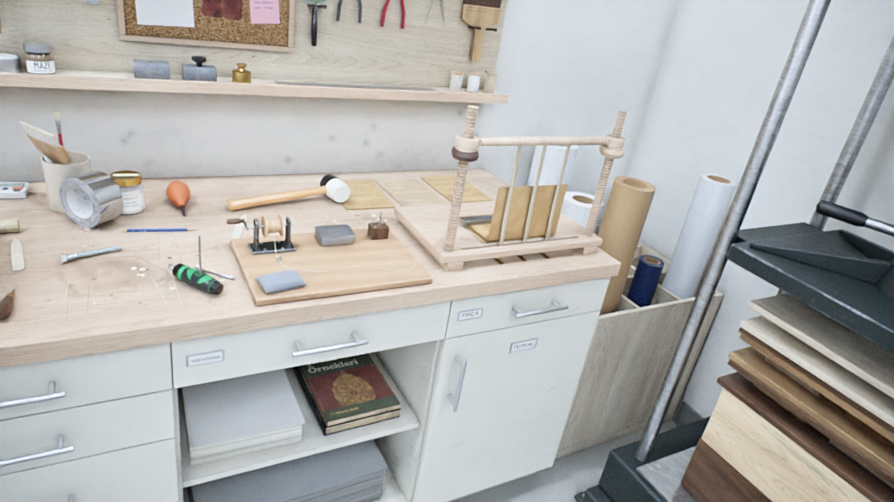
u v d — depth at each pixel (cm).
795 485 149.0
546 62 216.8
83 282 120.3
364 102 191.0
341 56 179.1
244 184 176.9
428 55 192.1
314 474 167.9
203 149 174.2
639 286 212.7
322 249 144.4
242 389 158.3
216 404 152.0
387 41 183.7
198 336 116.1
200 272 123.1
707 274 161.9
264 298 121.9
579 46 220.5
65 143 157.2
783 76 139.5
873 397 134.0
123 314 113.0
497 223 153.5
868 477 138.2
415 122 202.7
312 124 186.2
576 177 249.7
